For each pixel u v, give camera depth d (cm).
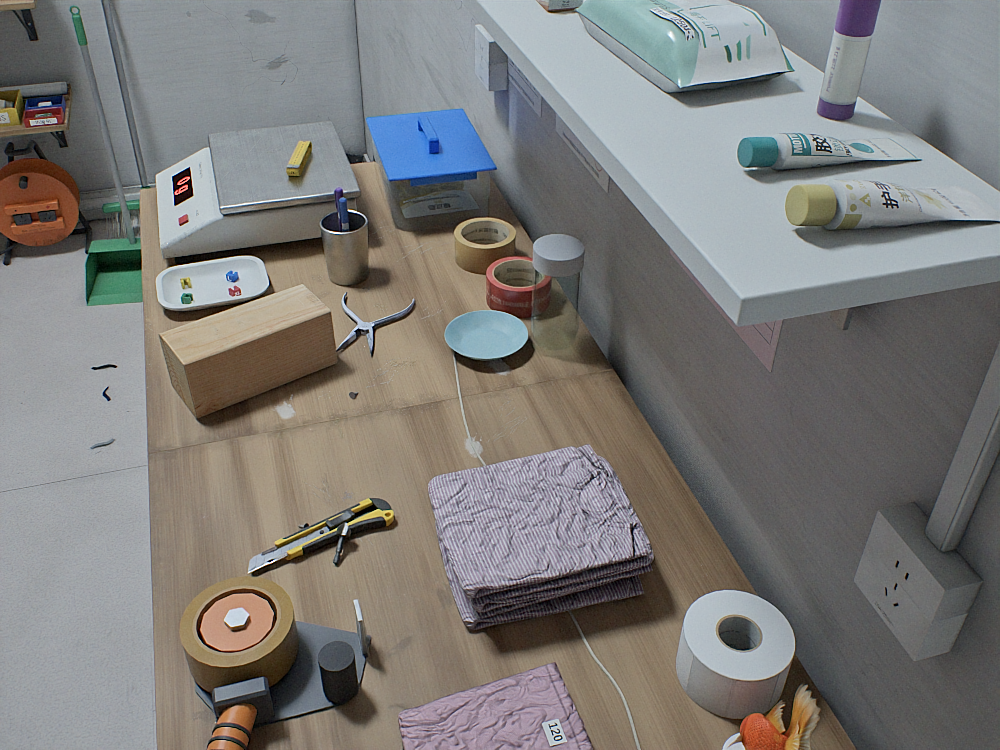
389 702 94.8
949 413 74.2
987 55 64.6
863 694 92.5
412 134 171.6
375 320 145.3
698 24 74.6
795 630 103.2
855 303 56.0
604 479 109.5
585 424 127.4
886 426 82.0
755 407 103.3
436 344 140.8
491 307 147.5
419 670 97.7
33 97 294.1
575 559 99.8
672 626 102.3
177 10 299.1
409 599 104.7
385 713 93.9
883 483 83.8
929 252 57.3
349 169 161.9
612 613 103.5
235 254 159.6
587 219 142.4
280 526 112.7
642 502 116.4
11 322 281.9
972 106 66.7
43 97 286.8
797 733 84.5
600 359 138.4
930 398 76.0
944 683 80.4
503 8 91.2
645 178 64.3
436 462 121.4
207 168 166.1
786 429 97.9
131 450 240.1
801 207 57.5
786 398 96.9
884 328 80.0
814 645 99.9
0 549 214.6
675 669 98.1
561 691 92.5
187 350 124.0
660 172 65.1
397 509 115.1
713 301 108.1
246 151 166.8
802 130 70.5
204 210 156.0
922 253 57.2
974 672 76.5
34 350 271.6
